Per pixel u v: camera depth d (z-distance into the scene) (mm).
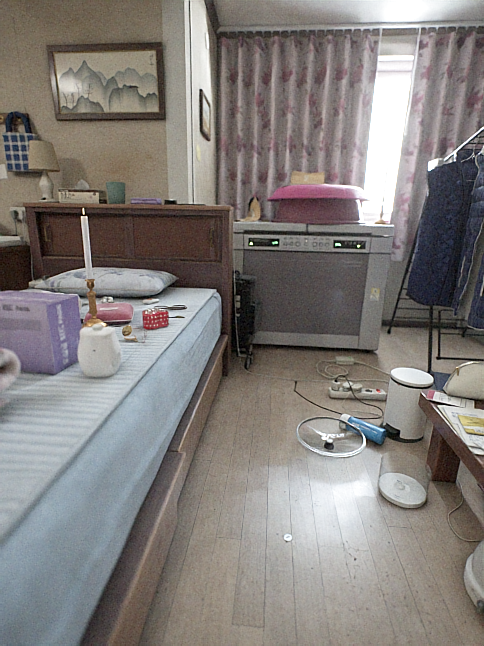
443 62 2600
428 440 1550
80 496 532
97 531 576
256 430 1597
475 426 1047
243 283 2179
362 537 1066
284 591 906
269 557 996
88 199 1957
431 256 2048
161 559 922
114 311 1265
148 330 1205
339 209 2335
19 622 394
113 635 565
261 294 2502
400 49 2669
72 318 894
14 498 477
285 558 994
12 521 440
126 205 1904
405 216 2888
